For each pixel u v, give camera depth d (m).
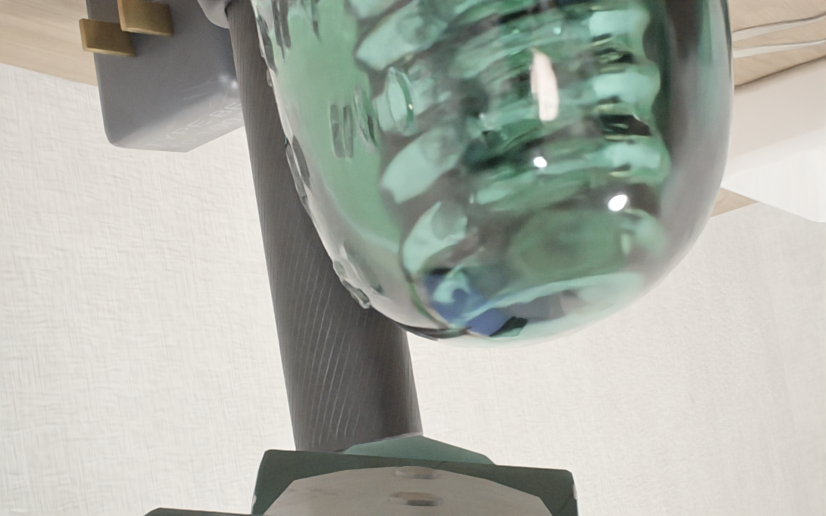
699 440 1.043
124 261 0.506
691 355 1.064
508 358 0.776
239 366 0.555
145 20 0.387
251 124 0.327
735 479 1.104
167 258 0.528
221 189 0.567
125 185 0.514
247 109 0.328
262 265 0.583
